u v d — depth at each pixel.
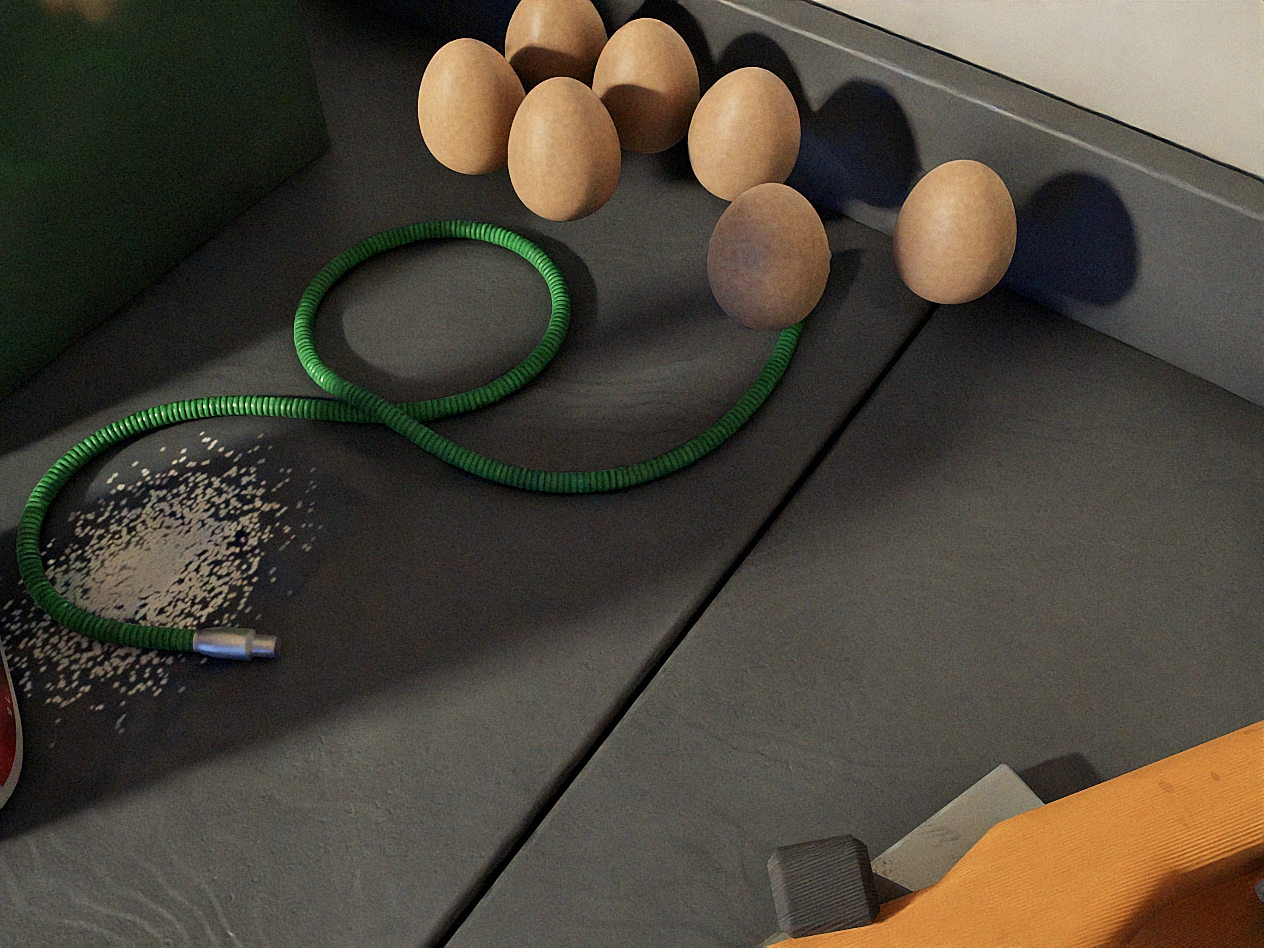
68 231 0.485
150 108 0.490
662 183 0.575
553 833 0.393
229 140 0.534
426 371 0.507
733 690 0.422
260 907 0.378
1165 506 0.467
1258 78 0.432
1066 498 0.469
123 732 0.413
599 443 0.485
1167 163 0.455
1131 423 0.491
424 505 0.468
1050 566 0.451
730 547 0.456
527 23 0.497
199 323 0.524
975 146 0.492
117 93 0.473
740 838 0.391
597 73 0.493
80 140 0.469
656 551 0.455
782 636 0.434
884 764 0.406
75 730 0.413
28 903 0.379
